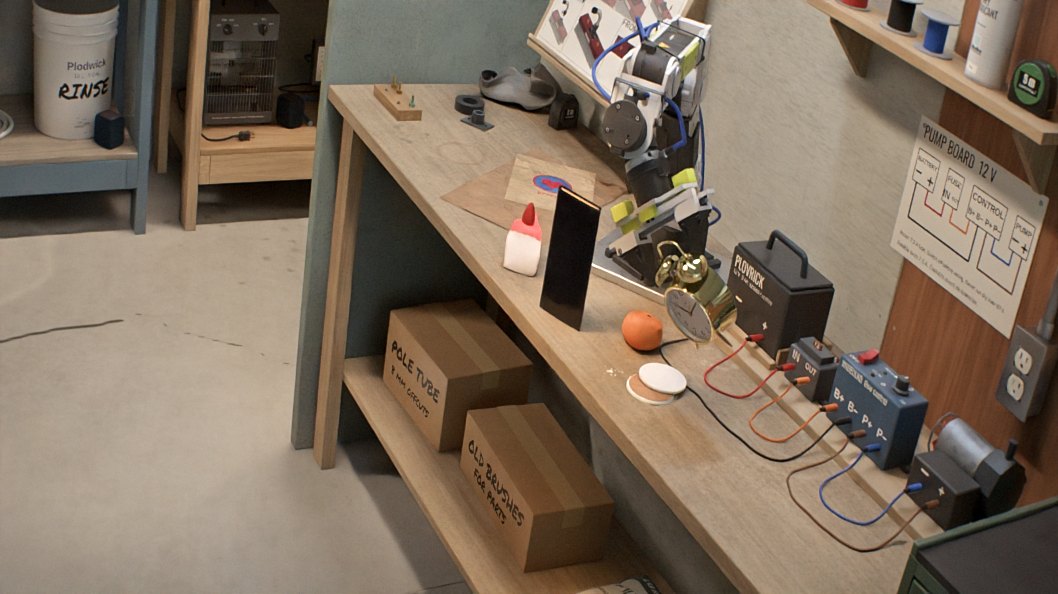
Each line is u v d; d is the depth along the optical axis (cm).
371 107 287.8
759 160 250.6
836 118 230.4
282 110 440.2
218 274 402.6
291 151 430.7
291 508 312.4
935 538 162.8
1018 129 179.2
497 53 315.9
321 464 327.2
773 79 245.1
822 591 170.0
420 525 317.2
